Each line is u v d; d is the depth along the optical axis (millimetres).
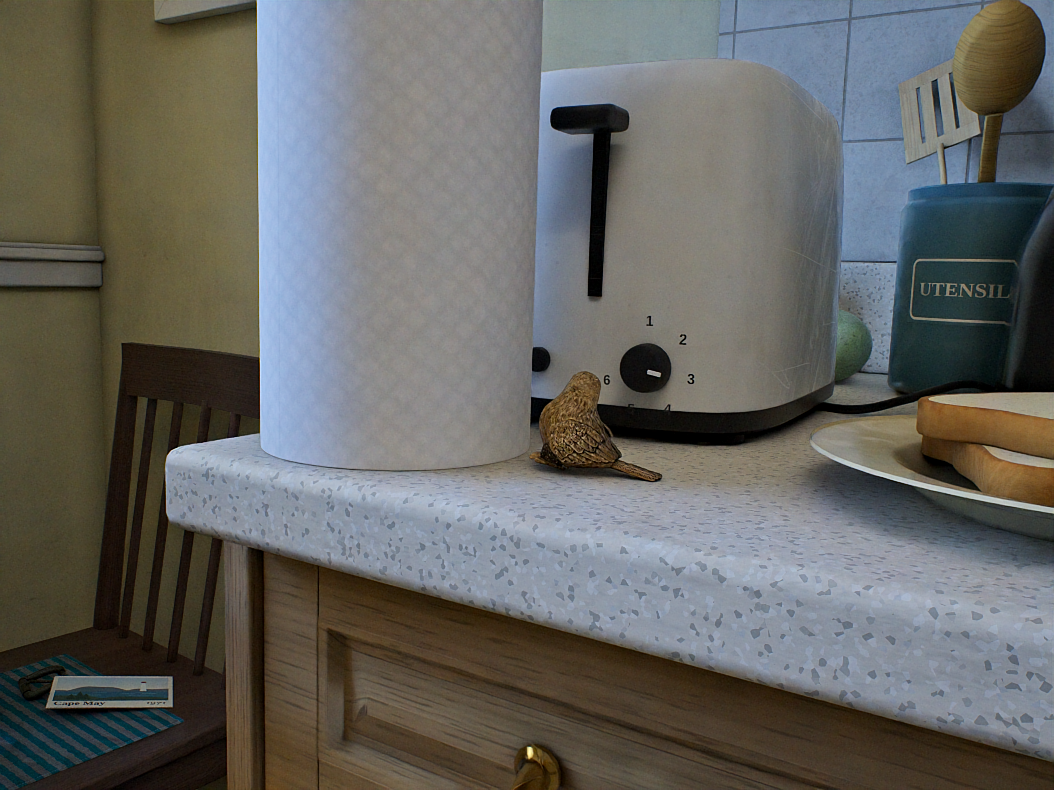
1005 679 232
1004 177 777
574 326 466
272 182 379
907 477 308
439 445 376
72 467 1487
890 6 812
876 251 838
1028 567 269
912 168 815
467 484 353
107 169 1455
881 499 349
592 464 375
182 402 1298
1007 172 775
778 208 453
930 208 652
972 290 635
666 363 438
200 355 1265
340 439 373
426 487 346
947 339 647
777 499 344
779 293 462
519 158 387
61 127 1419
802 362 510
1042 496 288
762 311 450
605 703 343
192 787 1086
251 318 1307
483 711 381
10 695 1152
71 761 1004
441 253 366
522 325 402
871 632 248
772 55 871
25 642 1449
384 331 365
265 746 451
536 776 347
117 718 1102
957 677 238
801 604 258
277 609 436
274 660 441
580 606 298
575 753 357
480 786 390
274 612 438
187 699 1157
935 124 760
